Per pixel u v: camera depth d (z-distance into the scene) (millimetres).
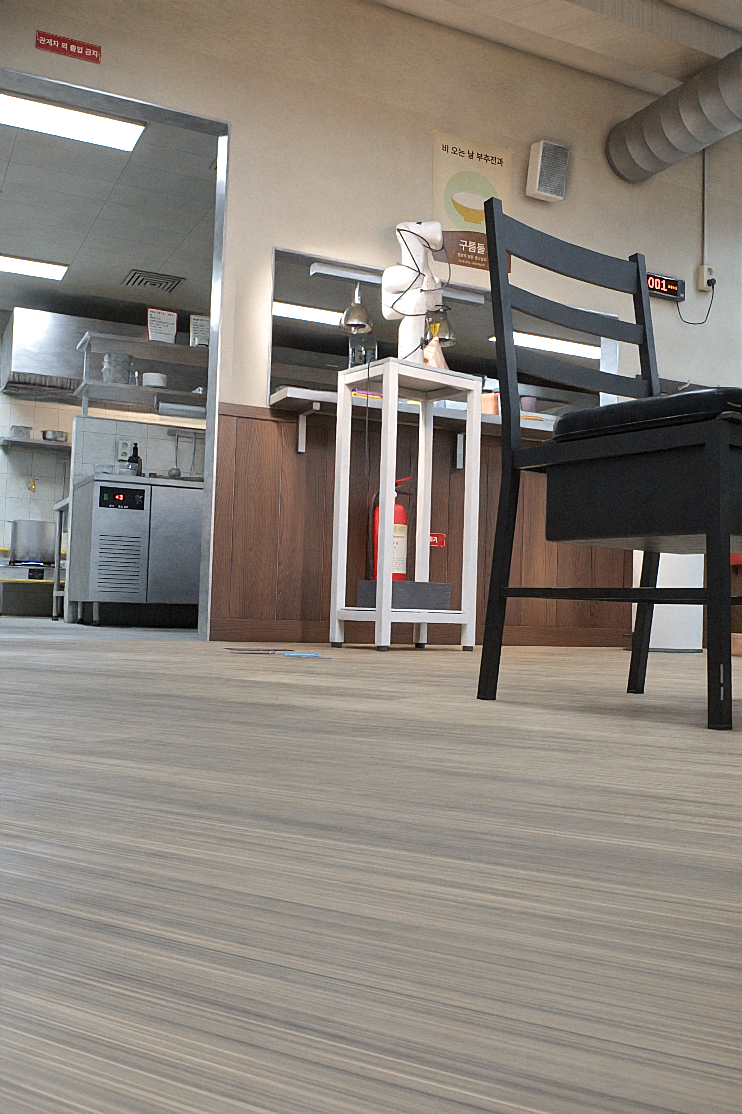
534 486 4631
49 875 510
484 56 4580
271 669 2272
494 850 598
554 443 1575
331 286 7624
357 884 514
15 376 8386
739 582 5179
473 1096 290
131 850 569
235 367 4010
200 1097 284
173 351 6457
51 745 969
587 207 4814
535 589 1574
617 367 4859
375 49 4331
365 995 365
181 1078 295
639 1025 344
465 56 4534
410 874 537
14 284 7784
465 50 4535
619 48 4345
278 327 8791
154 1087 289
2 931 421
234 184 4030
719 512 1313
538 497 4639
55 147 5391
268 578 4048
